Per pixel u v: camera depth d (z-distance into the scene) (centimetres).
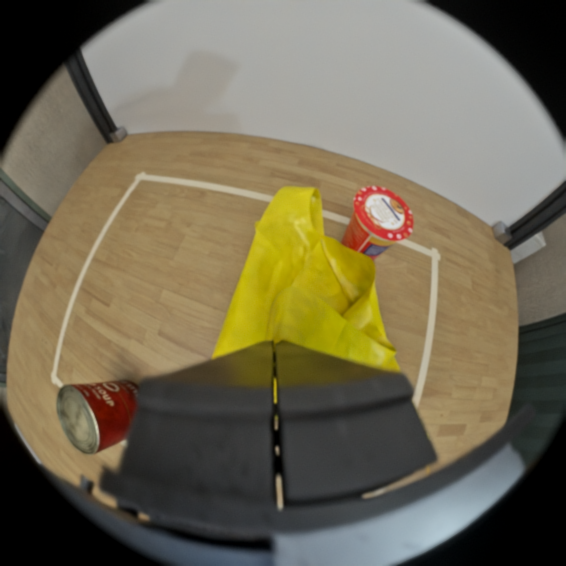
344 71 21.0
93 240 29.2
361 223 19.6
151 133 40.2
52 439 14.8
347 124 30.5
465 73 12.0
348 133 32.3
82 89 19.3
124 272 27.5
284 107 30.6
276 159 36.0
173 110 33.7
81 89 19.1
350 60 18.9
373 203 19.7
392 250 30.6
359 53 17.2
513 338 26.1
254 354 6.8
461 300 28.4
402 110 23.8
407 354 25.4
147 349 24.1
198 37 17.0
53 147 38.1
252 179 34.0
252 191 33.1
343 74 21.6
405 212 19.7
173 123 37.5
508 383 23.0
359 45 15.9
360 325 19.0
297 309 12.4
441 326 26.8
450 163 28.2
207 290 27.3
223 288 27.5
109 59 16.2
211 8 11.4
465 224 34.1
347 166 36.3
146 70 22.3
